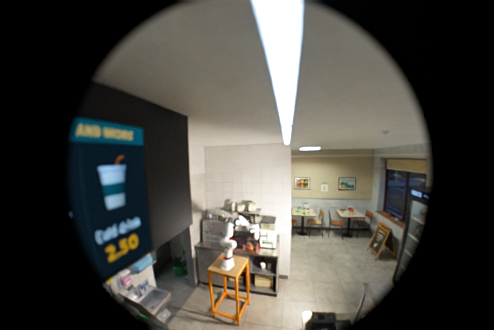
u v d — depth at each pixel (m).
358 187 4.994
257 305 2.512
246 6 0.259
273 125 1.397
